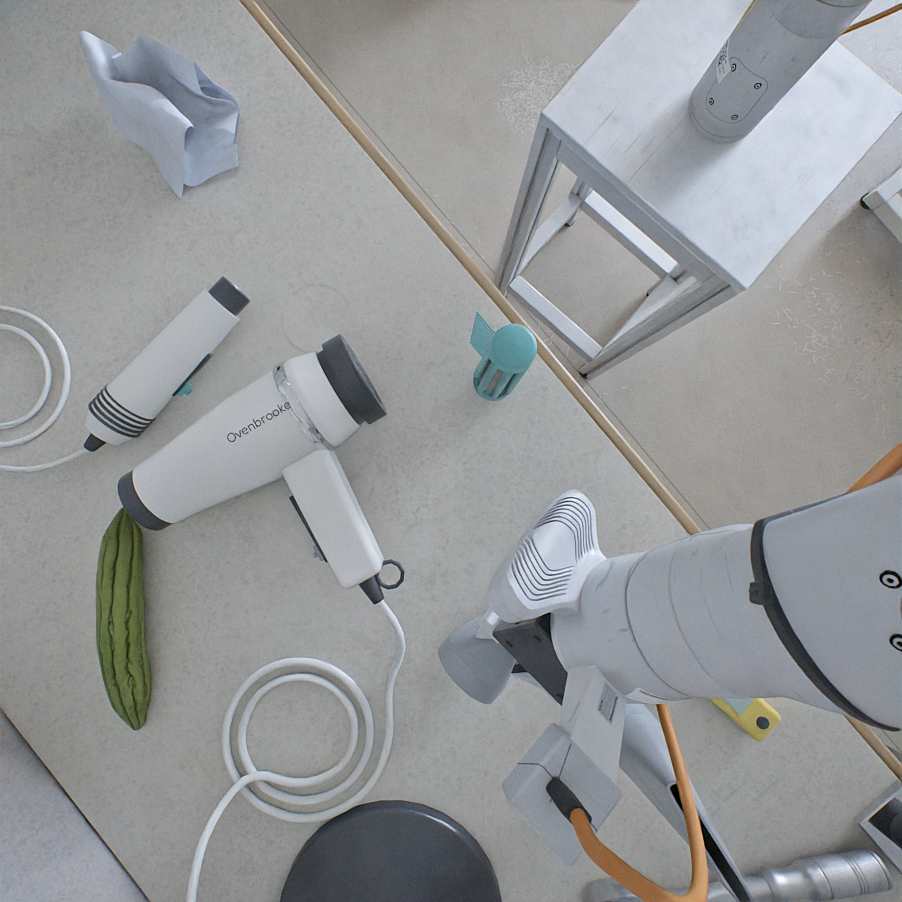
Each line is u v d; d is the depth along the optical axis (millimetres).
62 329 436
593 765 195
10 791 389
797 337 1249
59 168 443
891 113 598
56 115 445
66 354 433
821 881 394
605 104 598
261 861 416
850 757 422
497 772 420
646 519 431
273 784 419
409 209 442
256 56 448
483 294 439
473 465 432
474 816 419
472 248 1256
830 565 133
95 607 425
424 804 419
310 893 399
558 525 260
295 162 444
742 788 420
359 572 375
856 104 598
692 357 1246
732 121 561
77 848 400
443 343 437
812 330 1250
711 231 591
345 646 425
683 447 1235
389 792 419
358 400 362
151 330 437
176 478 360
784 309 1252
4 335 436
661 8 603
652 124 597
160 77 418
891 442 1238
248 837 417
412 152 1267
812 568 139
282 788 419
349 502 378
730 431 1238
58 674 423
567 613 248
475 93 1275
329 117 446
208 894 415
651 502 431
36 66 447
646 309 1110
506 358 307
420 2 1285
